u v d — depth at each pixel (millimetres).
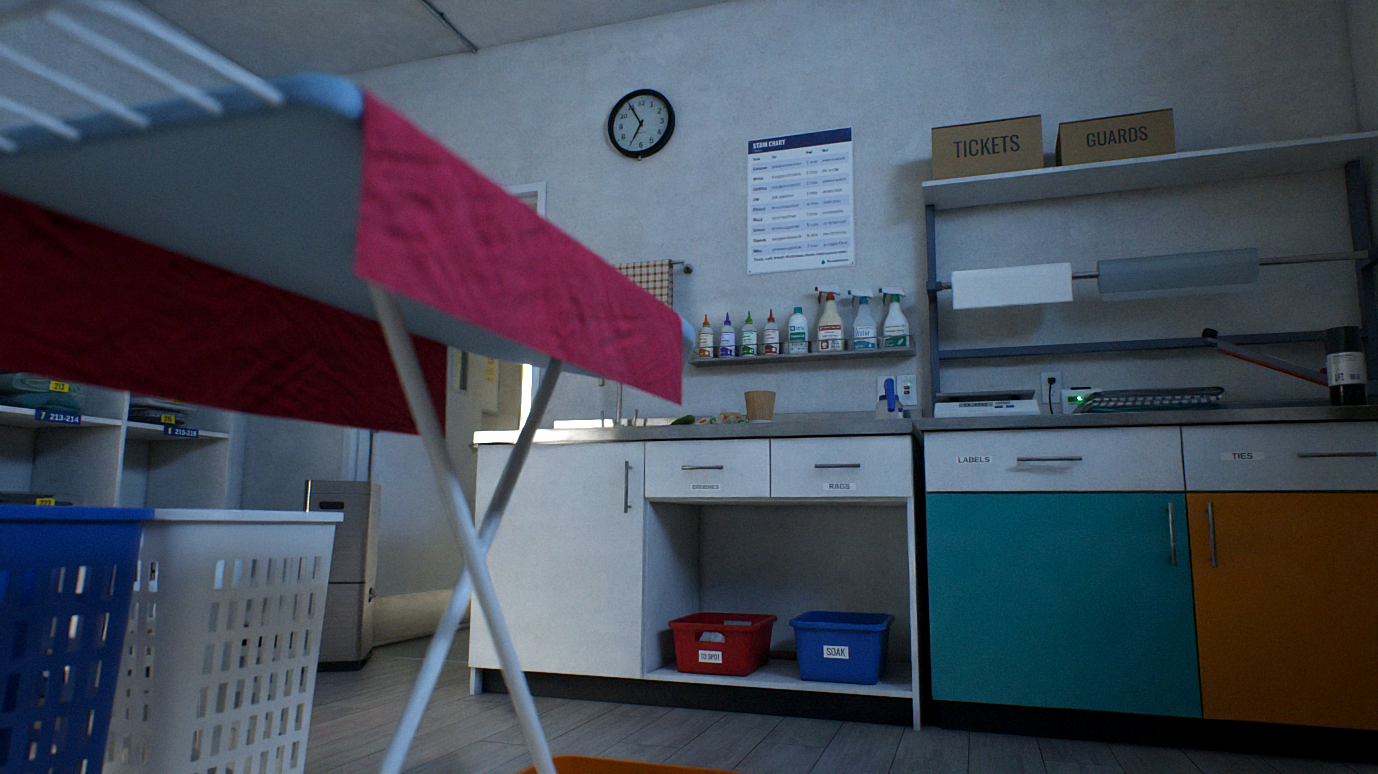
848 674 2598
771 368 3362
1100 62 3134
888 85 3376
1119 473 2379
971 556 2470
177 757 1531
